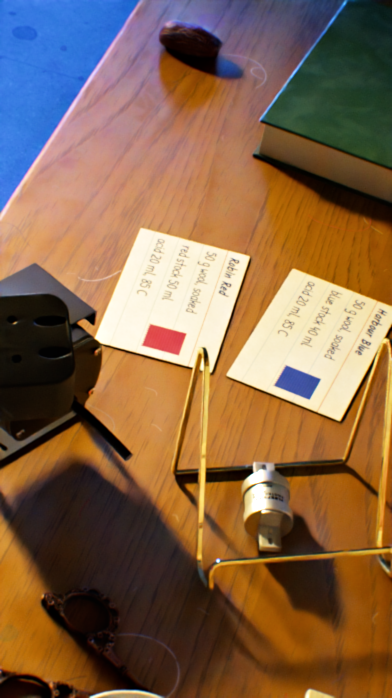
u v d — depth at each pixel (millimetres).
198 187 1271
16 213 1219
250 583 1006
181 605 987
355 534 1045
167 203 1252
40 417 711
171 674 951
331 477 1077
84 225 1220
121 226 1225
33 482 1038
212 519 1037
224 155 1304
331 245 1244
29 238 1201
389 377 1000
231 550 1022
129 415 1091
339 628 991
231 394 1118
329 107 1308
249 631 980
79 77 2912
